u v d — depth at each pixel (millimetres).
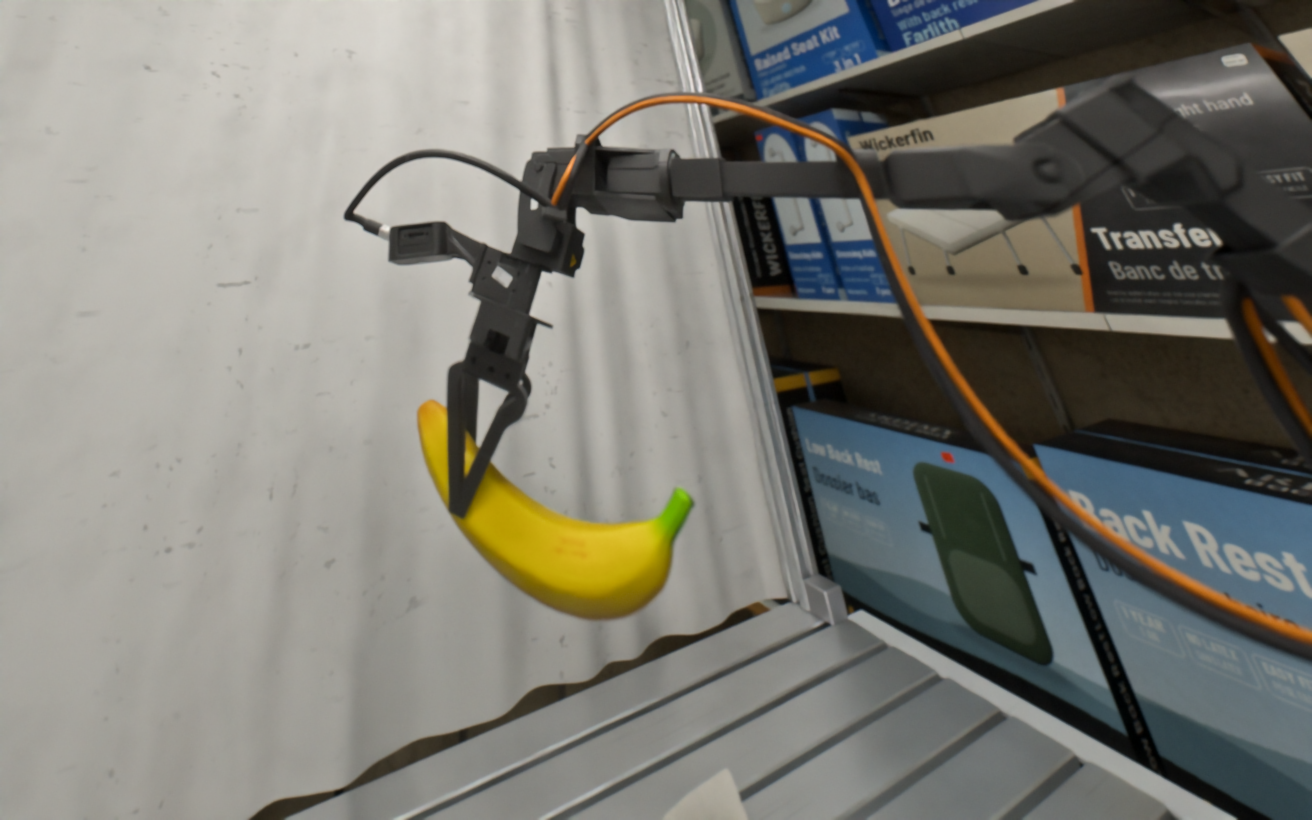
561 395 612
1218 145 244
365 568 477
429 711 462
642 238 750
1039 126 307
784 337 1581
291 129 631
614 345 670
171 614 419
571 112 803
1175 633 662
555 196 378
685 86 893
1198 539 656
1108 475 732
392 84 699
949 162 274
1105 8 848
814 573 604
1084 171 249
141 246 519
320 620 456
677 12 943
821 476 1088
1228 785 613
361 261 593
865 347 1377
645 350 682
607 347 661
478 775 418
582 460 592
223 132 600
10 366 454
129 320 492
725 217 781
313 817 393
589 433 614
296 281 562
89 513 431
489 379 324
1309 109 644
